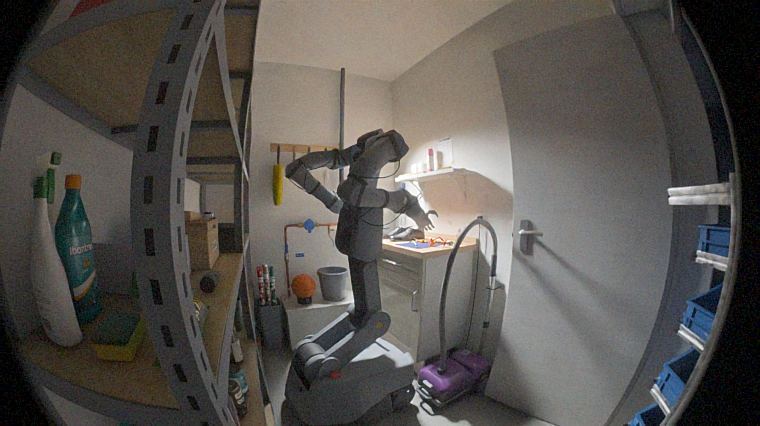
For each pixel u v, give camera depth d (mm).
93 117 263
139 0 90
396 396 975
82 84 153
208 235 637
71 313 116
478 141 1397
